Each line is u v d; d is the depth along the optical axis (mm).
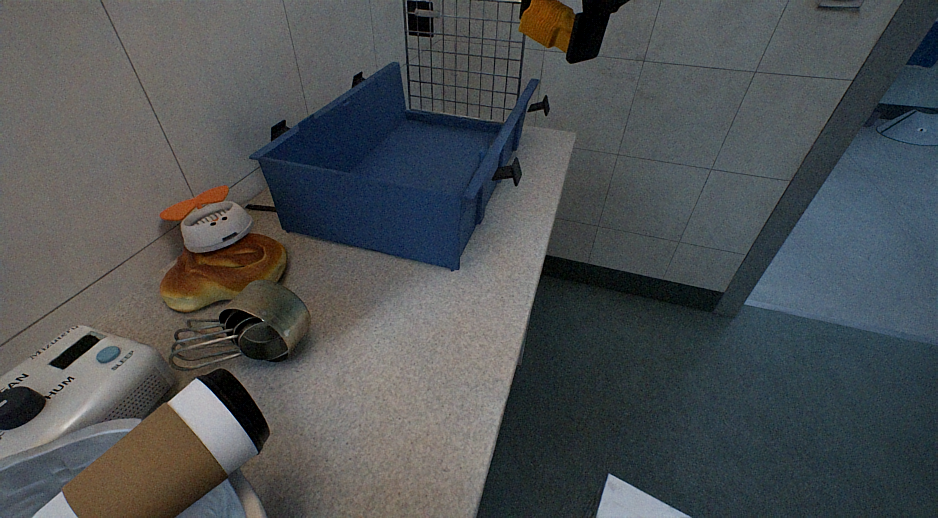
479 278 586
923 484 1228
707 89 1247
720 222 1481
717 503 1173
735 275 1581
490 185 703
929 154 2824
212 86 608
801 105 1201
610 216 1602
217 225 538
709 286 1653
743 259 1539
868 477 1238
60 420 353
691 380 1473
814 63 1136
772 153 1297
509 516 1139
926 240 2109
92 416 366
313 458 395
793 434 1330
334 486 377
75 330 423
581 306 1733
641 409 1386
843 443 1313
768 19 1109
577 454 1270
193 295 514
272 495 371
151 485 231
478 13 1314
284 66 738
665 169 1428
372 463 393
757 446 1298
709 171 1387
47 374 385
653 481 1214
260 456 396
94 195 490
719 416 1371
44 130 435
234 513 292
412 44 1206
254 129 702
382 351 490
